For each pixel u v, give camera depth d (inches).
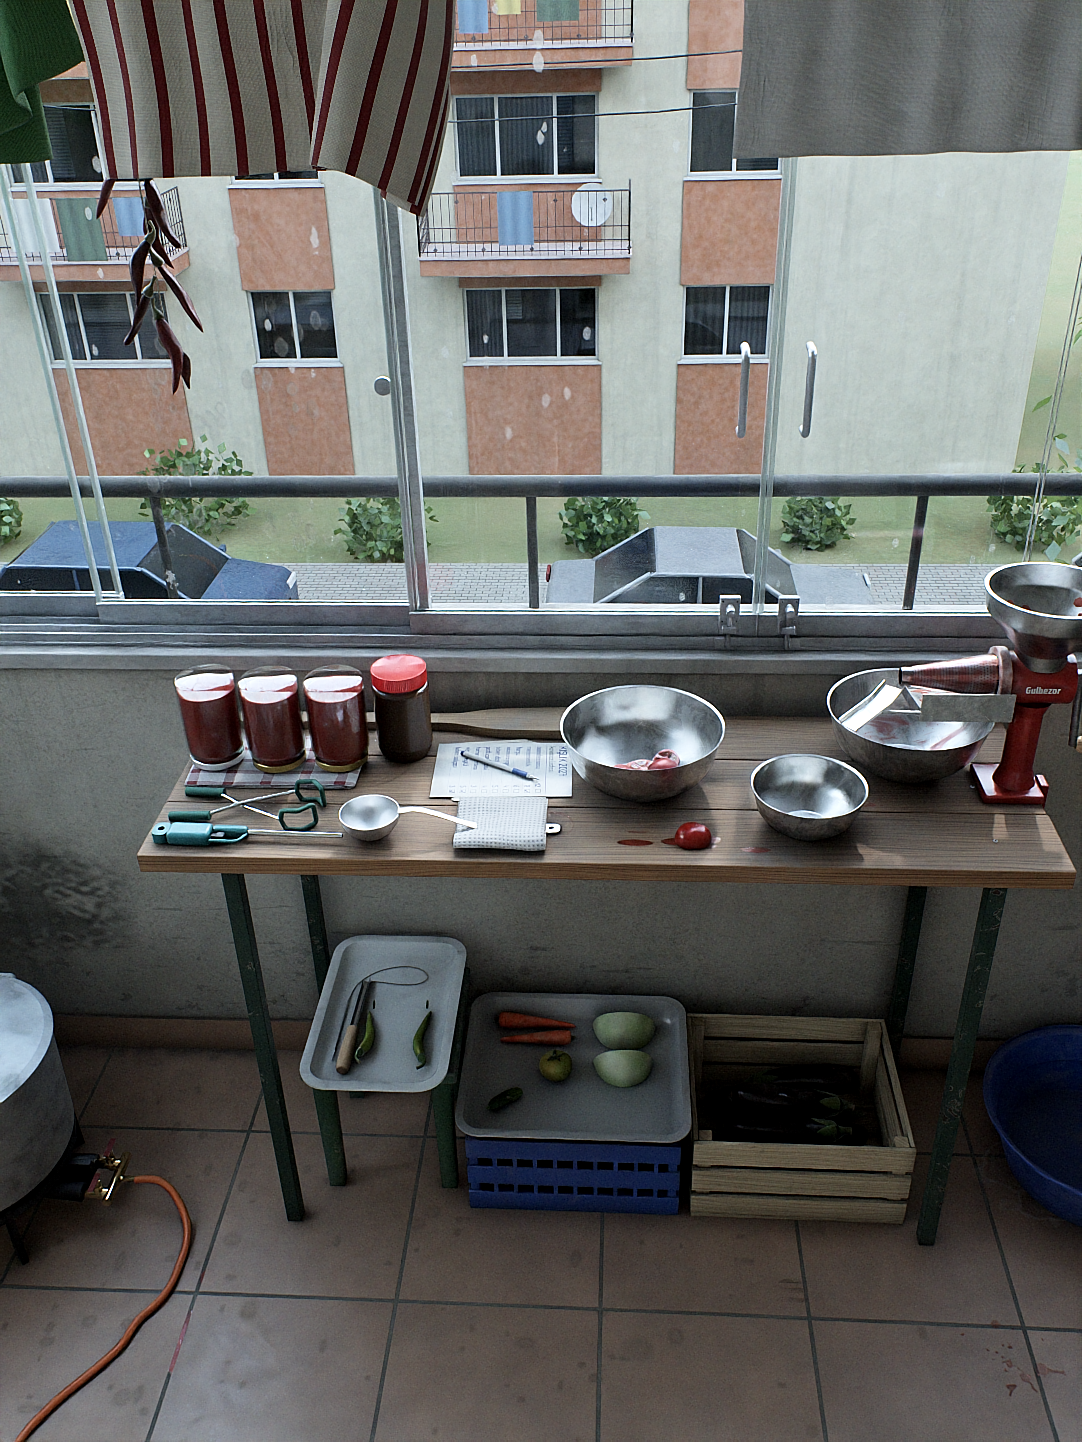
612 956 92.04
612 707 75.74
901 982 89.07
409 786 73.91
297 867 68.49
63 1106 83.83
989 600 66.07
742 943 90.64
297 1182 83.86
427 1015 84.44
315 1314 79.22
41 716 84.30
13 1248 83.97
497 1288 80.44
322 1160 89.45
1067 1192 80.66
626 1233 83.67
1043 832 68.49
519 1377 75.35
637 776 68.12
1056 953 89.31
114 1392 75.26
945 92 52.68
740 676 79.46
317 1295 80.35
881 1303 78.91
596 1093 85.41
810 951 90.63
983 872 65.82
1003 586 68.79
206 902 91.78
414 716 74.29
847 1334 77.20
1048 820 69.42
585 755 74.21
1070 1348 76.15
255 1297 80.35
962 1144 89.29
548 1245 83.03
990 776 72.31
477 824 69.57
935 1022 93.36
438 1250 82.92
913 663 77.71
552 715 79.25
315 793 73.53
